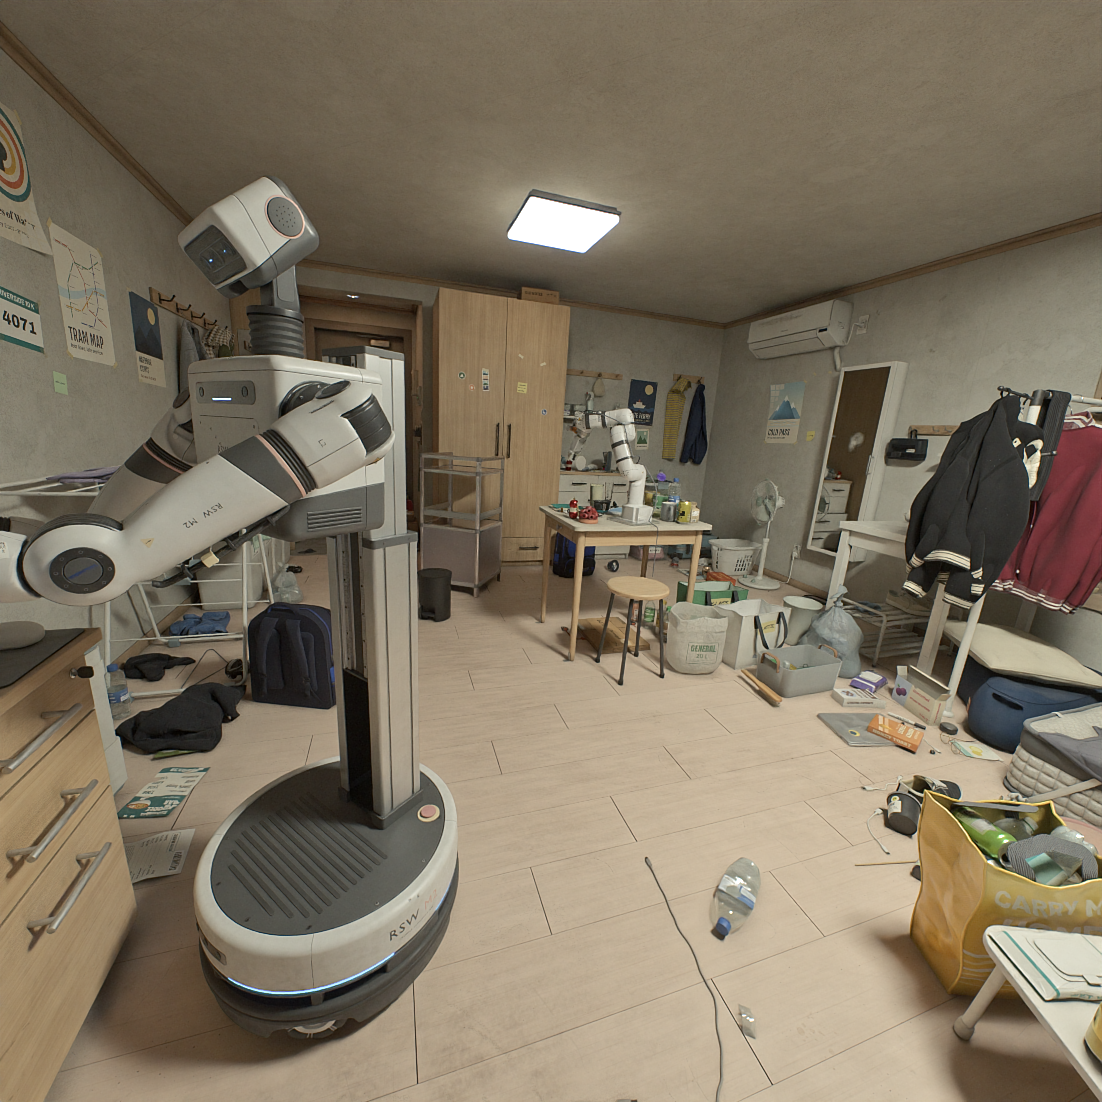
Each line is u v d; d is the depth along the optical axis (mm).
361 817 1073
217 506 537
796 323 3627
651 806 1500
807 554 3832
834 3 1232
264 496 566
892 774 1711
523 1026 920
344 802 1112
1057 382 2352
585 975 1015
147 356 2390
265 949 794
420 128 1873
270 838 1004
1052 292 2360
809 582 3819
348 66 1561
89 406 1922
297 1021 824
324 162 2160
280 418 595
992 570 1835
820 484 3556
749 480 4441
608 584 2263
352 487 761
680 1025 936
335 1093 809
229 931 815
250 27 1419
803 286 3448
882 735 1899
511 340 3565
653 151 1935
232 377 683
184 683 2015
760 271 3205
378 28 1401
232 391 687
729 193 2226
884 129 1708
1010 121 1619
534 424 3779
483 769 1620
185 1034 874
